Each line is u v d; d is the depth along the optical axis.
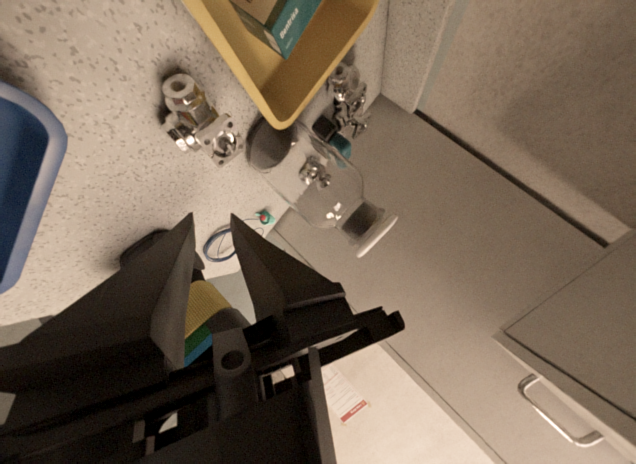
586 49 0.199
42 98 0.123
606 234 0.345
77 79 0.127
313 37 0.206
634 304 0.236
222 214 0.332
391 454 1.040
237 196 0.328
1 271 0.151
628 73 0.192
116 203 0.197
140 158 0.185
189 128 0.170
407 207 0.445
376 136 0.458
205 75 0.176
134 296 0.054
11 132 0.121
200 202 0.277
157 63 0.149
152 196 0.220
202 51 0.163
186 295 0.092
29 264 0.179
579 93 0.228
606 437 0.281
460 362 0.426
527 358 0.285
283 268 0.079
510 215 0.391
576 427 0.374
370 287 0.474
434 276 0.434
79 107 0.136
